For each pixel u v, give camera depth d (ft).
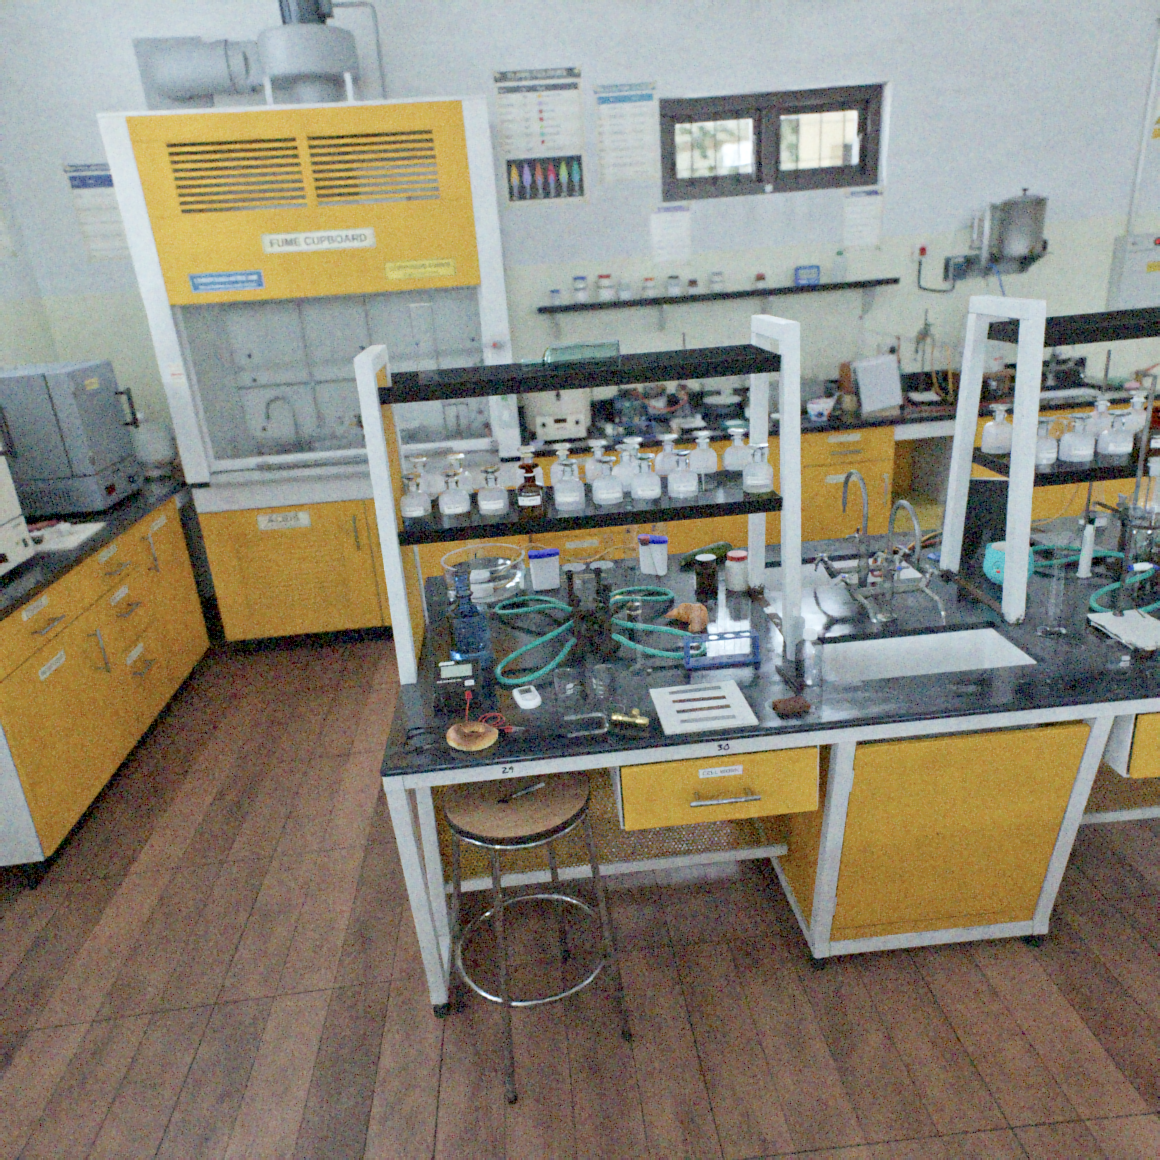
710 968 7.743
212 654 14.804
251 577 14.092
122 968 8.277
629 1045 7.073
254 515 13.725
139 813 10.597
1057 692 6.426
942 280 15.881
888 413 14.462
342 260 12.501
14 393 11.297
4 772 8.967
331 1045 7.286
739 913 8.334
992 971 7.536
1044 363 16.481
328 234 12.375
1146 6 14.738
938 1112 6.409
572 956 7.977
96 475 11.769
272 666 14.189
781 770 6.351
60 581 9.984
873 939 7.567
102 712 10.633
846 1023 7.136
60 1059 7.394
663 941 8.069
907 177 15.265
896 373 14.201
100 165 14.197
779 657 7.237
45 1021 7.777
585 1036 7.179
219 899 9.051
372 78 14.101
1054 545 8.865
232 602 14.161
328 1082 6.969
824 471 14.498
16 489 11.690
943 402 15.165
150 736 12.332
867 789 6.665
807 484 14.548
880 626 7.663
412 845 6.480
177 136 11.845
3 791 9.035
